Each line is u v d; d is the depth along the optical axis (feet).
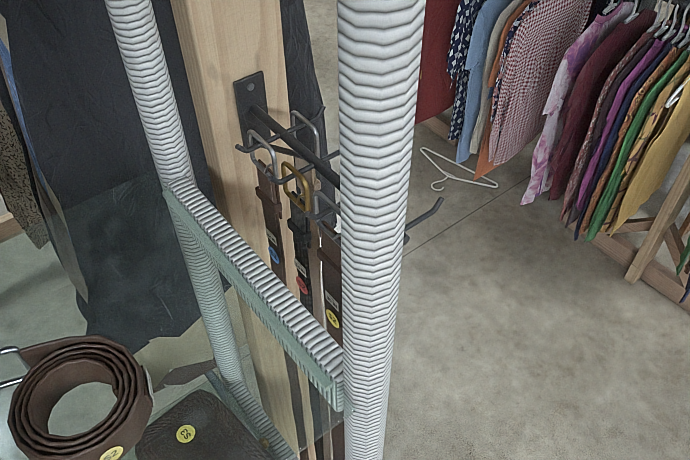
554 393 6.539
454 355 6.871
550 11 6.610
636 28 6.256
